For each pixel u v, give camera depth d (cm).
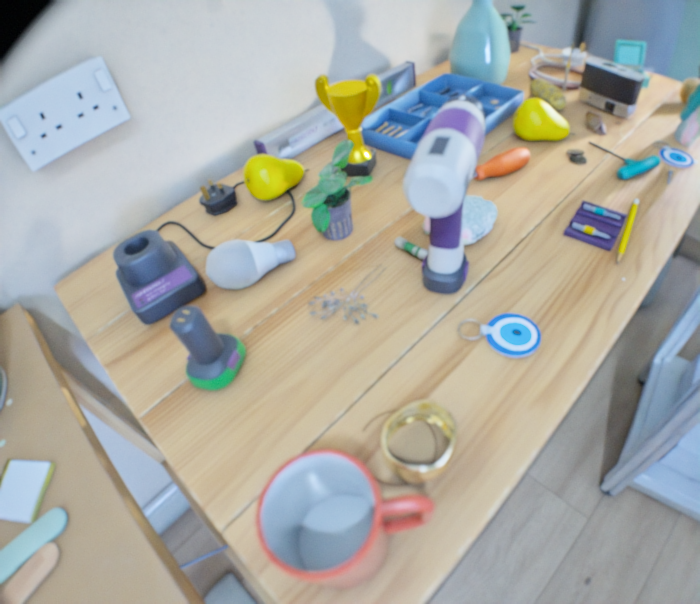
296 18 65.5
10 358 47.1
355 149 62.4
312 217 52.3
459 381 41.3
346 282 51.2
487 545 98.6
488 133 71.0
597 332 43.5
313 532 33.1
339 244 55.7
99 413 67.9
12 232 50.7
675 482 88.7
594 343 42.7
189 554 102.2
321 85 56.2
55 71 44.8
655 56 122.4
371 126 73.3
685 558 91.2
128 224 63.4
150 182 62.6
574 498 103.3
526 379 40.8
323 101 58.2
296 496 30.9
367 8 74.3
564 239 52.7
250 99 67.8
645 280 47.4
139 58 51.8
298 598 30.7
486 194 59.9
